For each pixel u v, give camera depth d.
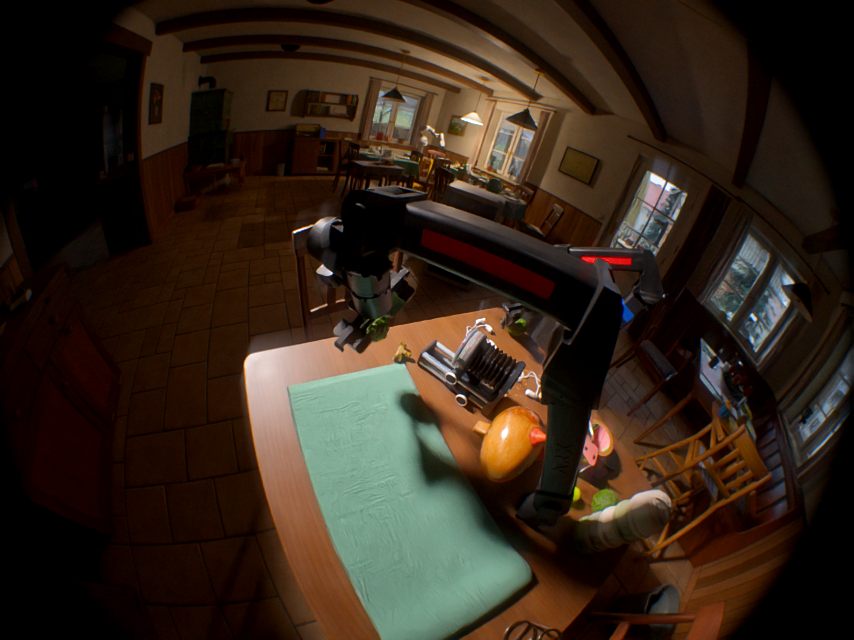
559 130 2.896
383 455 0.424
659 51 0.519
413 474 0.410
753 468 0.358
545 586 0.275
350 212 0.244
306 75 3.184
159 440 0.768
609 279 0.165
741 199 1.062
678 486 1.169
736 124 0.497
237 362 1.257
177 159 2.145
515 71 2.255
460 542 0.330
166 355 1.097
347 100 3.865
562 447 0.252
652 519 0.220
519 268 0.196
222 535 0.624
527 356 0.729
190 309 1.403
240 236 2.249
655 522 0.215
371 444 0.434
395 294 0.429
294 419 0.428
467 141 4.553
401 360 0.608
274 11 0.964
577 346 0.180
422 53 2.446
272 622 0.429
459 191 1.883
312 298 1.815
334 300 0.883
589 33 0.718
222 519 0.674
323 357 0.557
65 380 0.337
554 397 0.212
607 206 2.696
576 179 2.965
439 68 2.953
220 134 2.649
